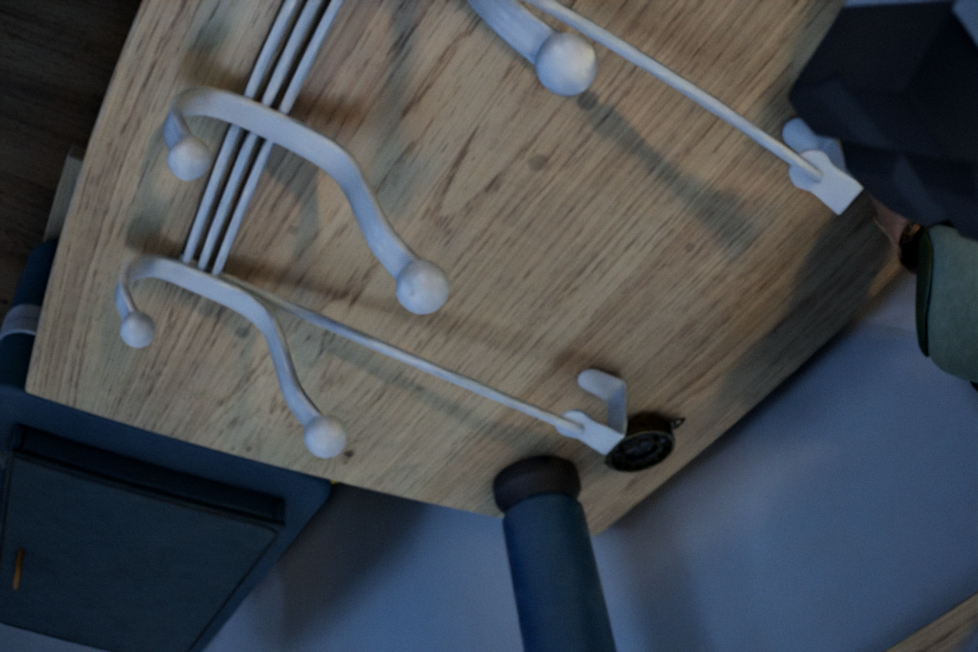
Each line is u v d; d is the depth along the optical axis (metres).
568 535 0.498
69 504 0.706
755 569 0.514
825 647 0.443
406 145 0.350
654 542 0.606
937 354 0.321
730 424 0.544
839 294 0.462
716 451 0.581
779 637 0.476
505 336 0.448
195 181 0.346
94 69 1.141
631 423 0.513
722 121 0.362
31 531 0.736
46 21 1.057
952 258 0.324
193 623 0.920
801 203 0.405
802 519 0.494
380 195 0.368
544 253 0.408
